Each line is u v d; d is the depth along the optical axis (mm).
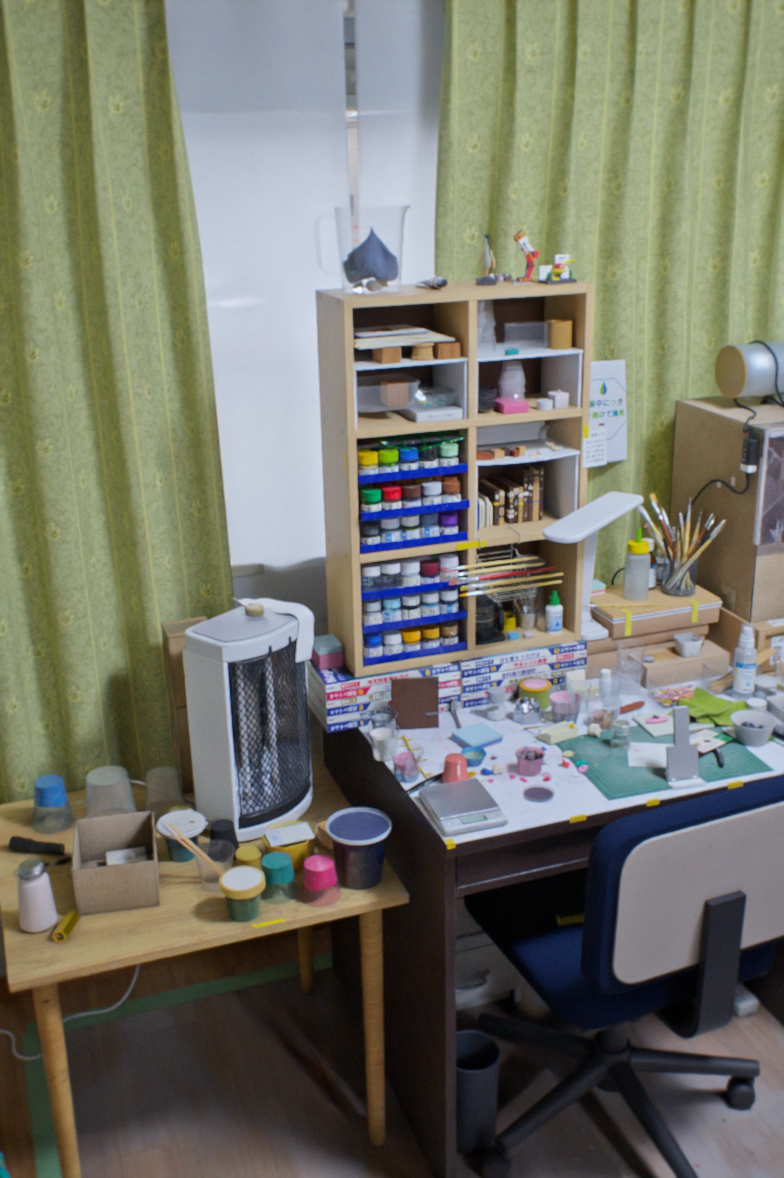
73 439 2188
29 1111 2279
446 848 1822
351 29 2310
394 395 2063
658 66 2352
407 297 1979
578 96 2310
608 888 1724
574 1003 1902
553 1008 1928
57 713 2362
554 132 2313
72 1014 2531
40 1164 2159
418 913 2009
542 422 2279
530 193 2358
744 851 1805
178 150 2062
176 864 2074
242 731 2121
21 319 2068
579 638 2304
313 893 1985
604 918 1742
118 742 2415
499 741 2119
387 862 2067
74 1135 1961
